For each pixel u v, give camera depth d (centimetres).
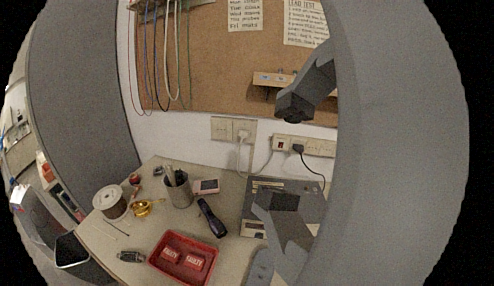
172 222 34.0
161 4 28.8
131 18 34.4
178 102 47.3
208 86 42.3
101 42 32.3
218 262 25.2
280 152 49.9
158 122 55.9
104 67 38.5
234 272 23.1
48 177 37.8
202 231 32.6
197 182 47.8
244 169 57.3
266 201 5.5
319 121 39.5
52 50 12.8
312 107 6.4
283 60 33.9
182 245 28.0
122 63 45.3
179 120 53.0
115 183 53.1
